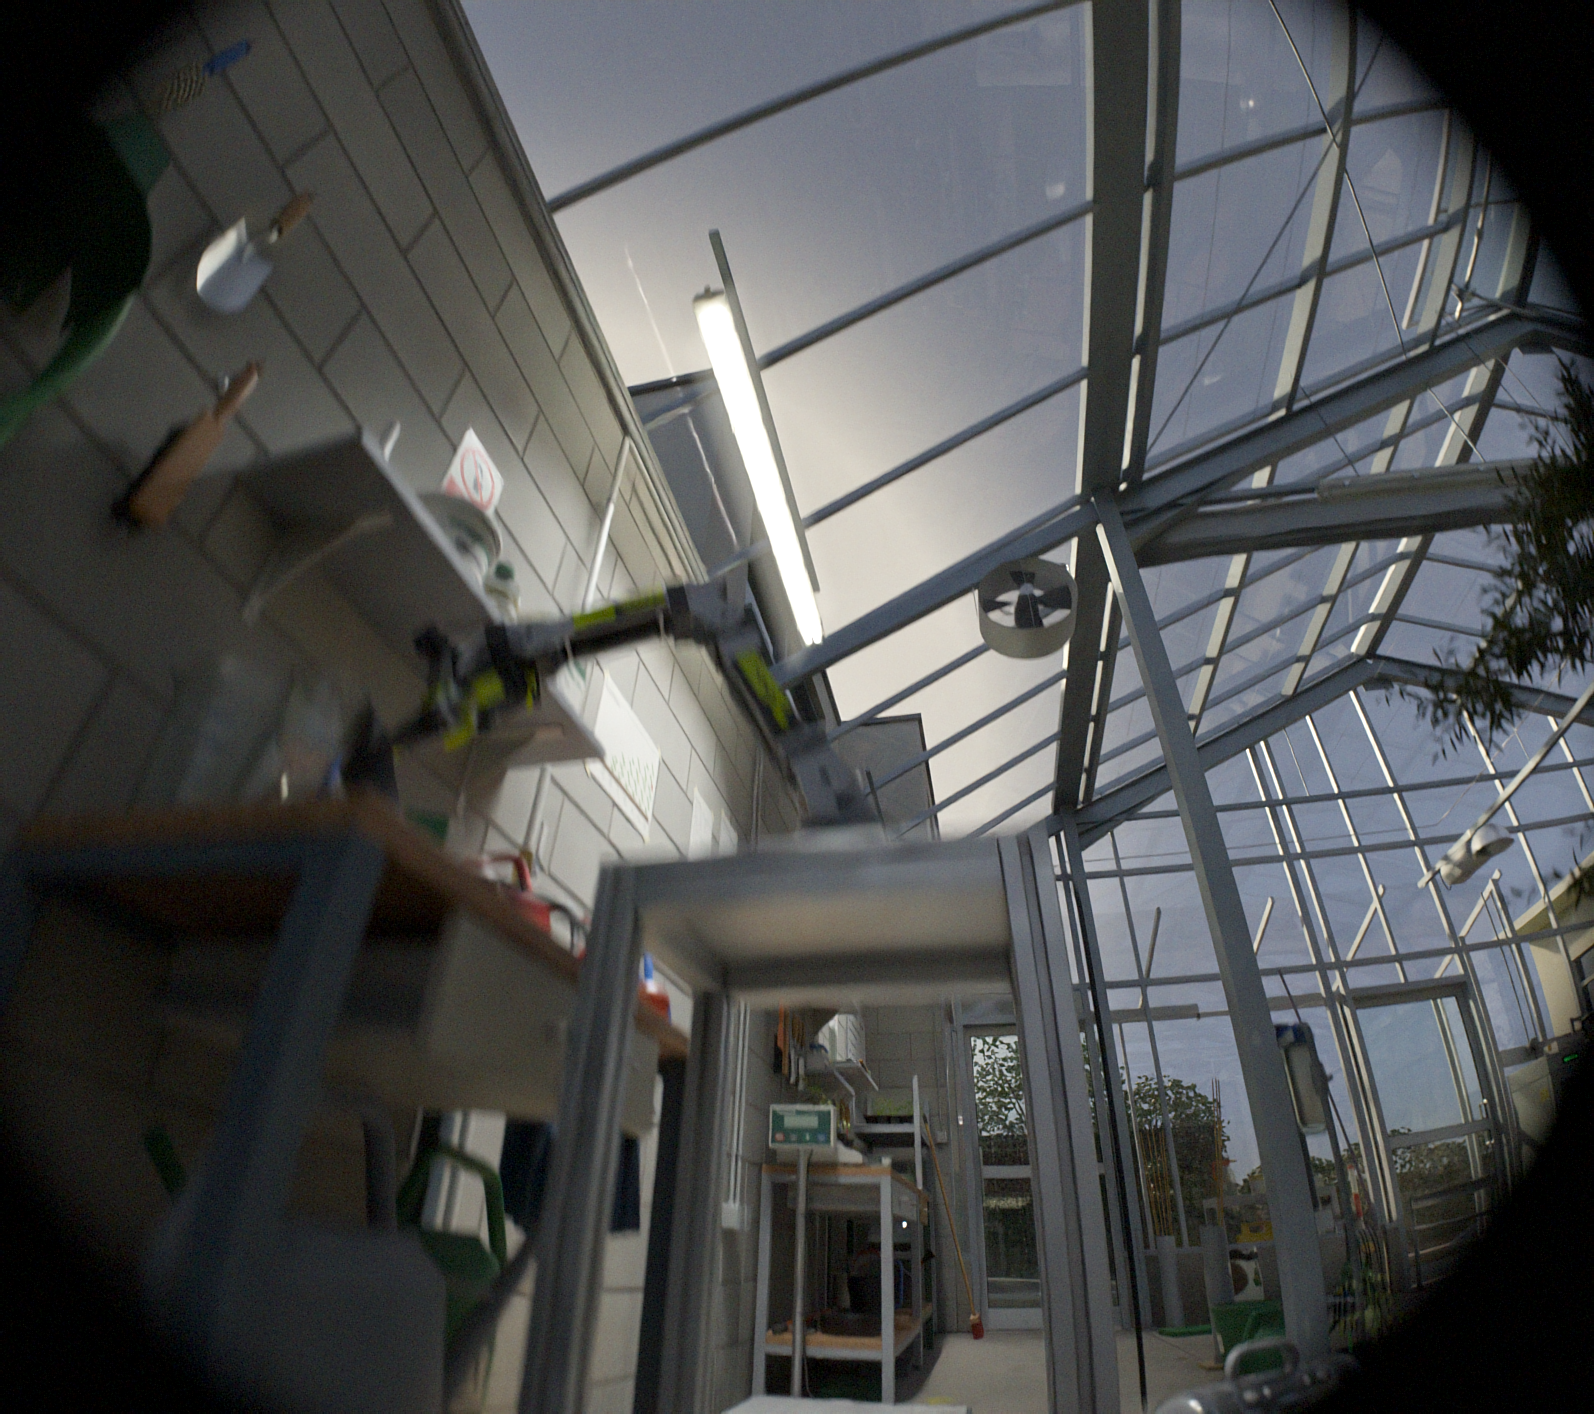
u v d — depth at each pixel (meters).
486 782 1.525
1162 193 2.790
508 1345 1.314
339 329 1.228
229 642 0.976
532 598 1.781
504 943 0.730
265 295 1.075
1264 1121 2.217
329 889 0.530
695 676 2.888
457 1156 1.021
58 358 0.722
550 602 1.863
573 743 1.508
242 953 0.727
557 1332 0.509
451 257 1.574
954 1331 4.734
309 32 1.153
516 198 1.880
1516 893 1.504
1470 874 4.824
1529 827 5.495
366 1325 0.505
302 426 1.136
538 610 1.802
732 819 3.152
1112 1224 4.888
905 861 0.652
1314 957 5.492
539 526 1.850
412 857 0.613
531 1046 0.750
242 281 0.991
